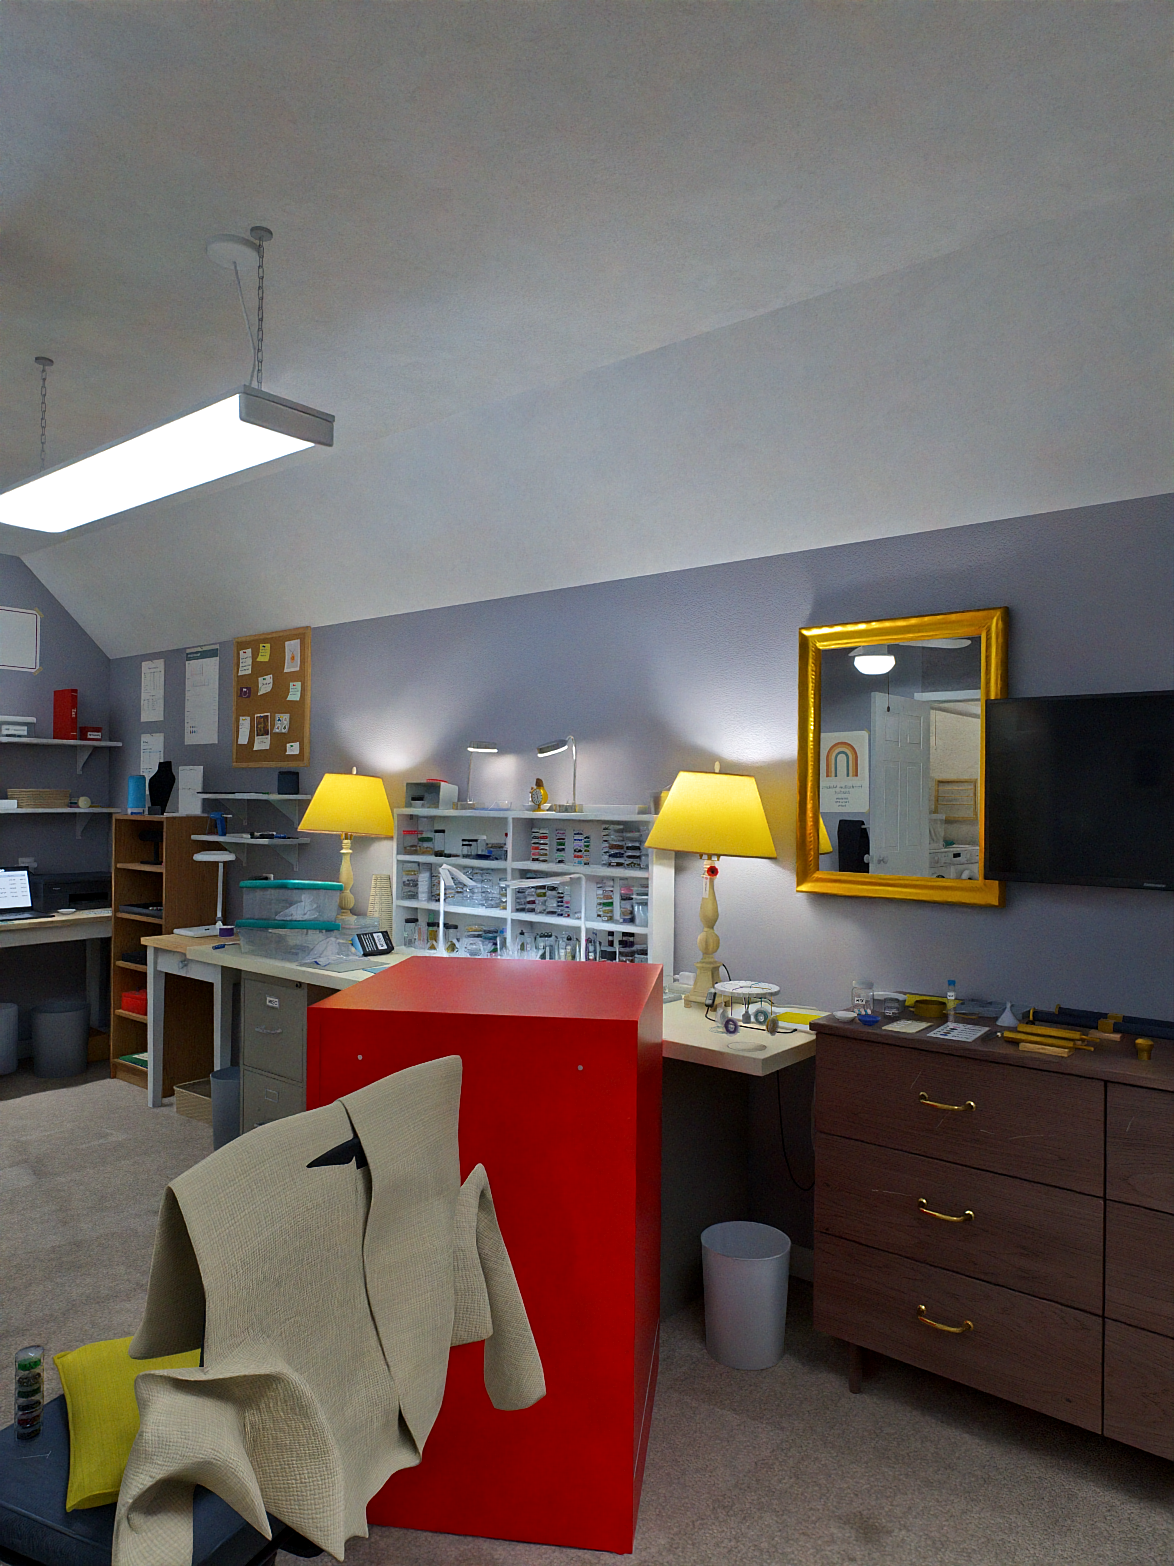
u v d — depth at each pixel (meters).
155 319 2.476
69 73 1.628
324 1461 1.091
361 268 2.225
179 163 1.859
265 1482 1.111
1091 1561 1.784
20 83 1.652
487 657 3.615
